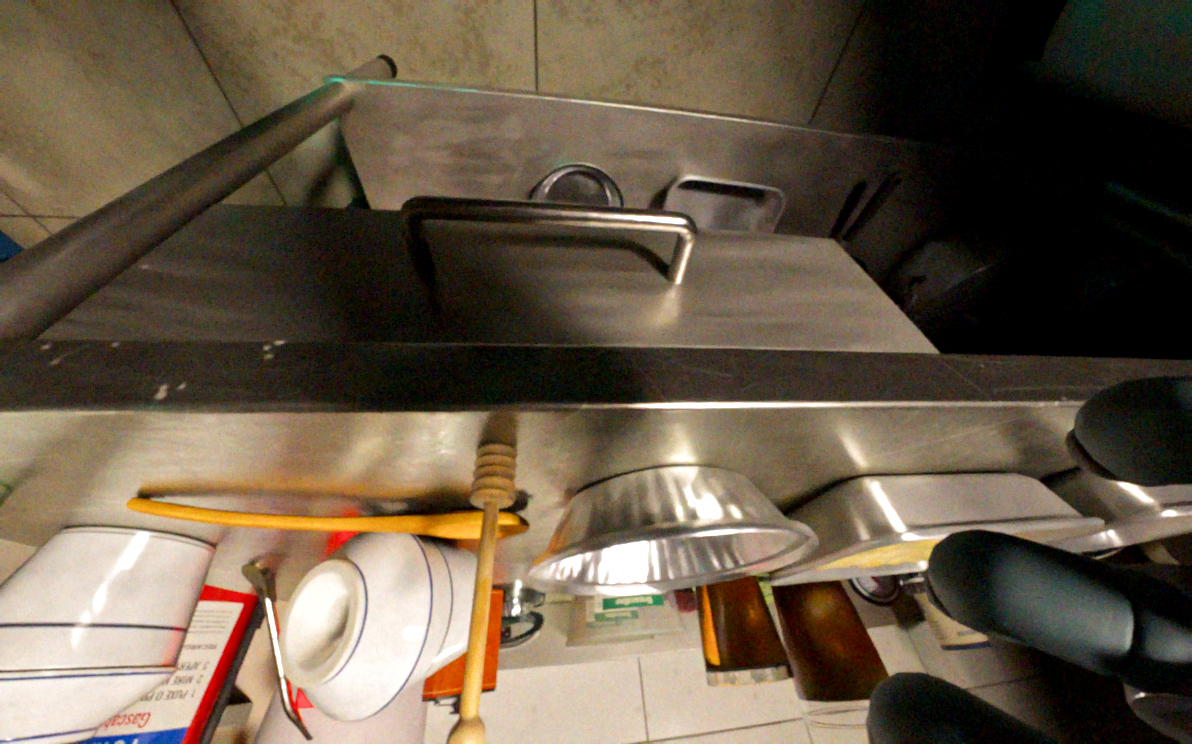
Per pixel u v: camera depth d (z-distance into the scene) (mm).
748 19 667
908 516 212
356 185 846
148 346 144
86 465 154
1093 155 915
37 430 131
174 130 721
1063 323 1229
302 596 201
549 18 646
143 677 198
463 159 624
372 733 375
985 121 835
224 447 151
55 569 192
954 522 213
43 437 135
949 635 608
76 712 178
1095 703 666
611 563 292
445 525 211
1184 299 971
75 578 192
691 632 664
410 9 619
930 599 57
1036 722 638
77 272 222
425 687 360
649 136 619
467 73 699
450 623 220
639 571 297
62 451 144
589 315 198
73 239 226
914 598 742
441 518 214
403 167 624
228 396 133
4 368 130
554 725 576
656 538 154
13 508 184
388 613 191
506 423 153
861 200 741
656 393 157
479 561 138
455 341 175
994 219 797
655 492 184
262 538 253
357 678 180
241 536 246
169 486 177
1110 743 627
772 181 697
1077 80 643
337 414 138
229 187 333
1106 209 805
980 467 256
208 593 525
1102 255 898
